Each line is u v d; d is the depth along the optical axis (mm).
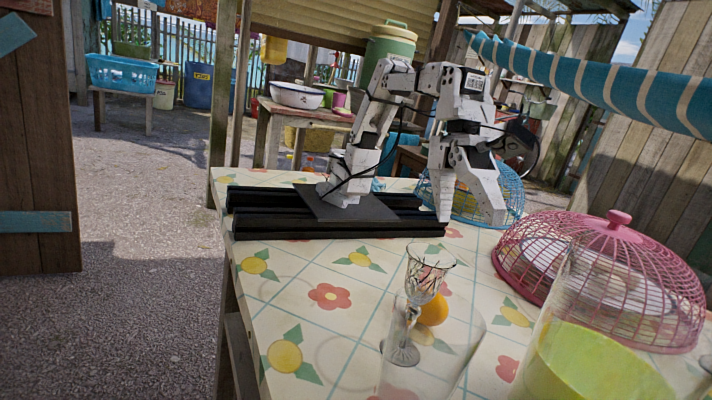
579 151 4720
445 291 542
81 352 1216
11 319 1282
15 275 1482
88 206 2105
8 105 1227
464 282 578
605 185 2734
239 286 476
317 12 2106
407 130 2196
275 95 1928
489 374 403
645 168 2506
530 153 5295
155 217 2141
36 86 1235
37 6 1142
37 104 1256
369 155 605
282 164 3594
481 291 562
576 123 4704
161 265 1733
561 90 1571
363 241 643
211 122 2184
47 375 1119
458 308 508
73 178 1390
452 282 570
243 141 4107
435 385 372
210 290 1636
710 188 2204
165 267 1725
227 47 2041
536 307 553
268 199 650
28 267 1456
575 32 4737
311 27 2122
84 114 3843
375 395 347
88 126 3490
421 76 437
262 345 378
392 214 660
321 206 628
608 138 2722
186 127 4179
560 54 4914
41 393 1064
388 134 2054
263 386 351
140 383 1155
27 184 1340
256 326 402
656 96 1203
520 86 5467
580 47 4676
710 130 1149
